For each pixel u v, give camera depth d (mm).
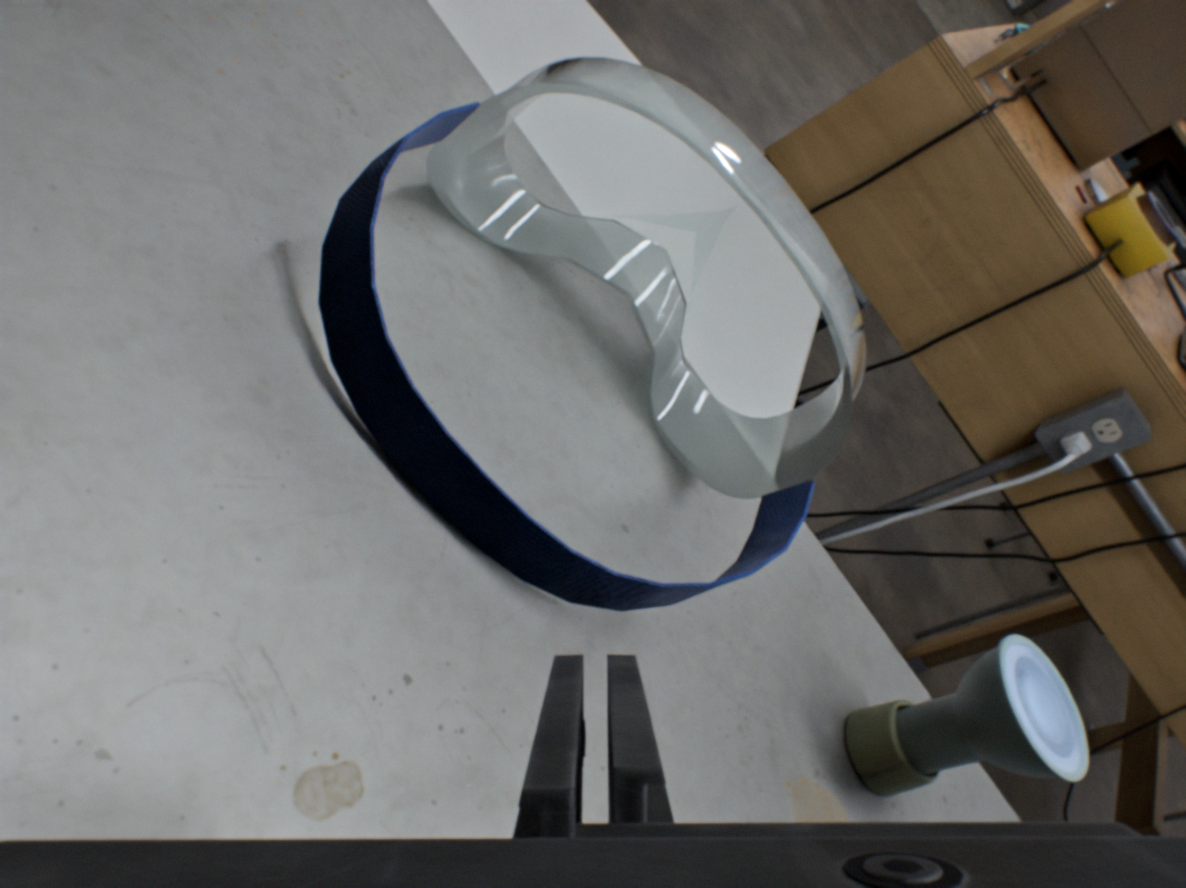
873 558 2554
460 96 398
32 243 241
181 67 301
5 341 226
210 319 267
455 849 89
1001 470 1516
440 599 277
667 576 351
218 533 240
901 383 3214
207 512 241
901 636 2472
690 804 308
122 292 252
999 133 1370
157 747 209
